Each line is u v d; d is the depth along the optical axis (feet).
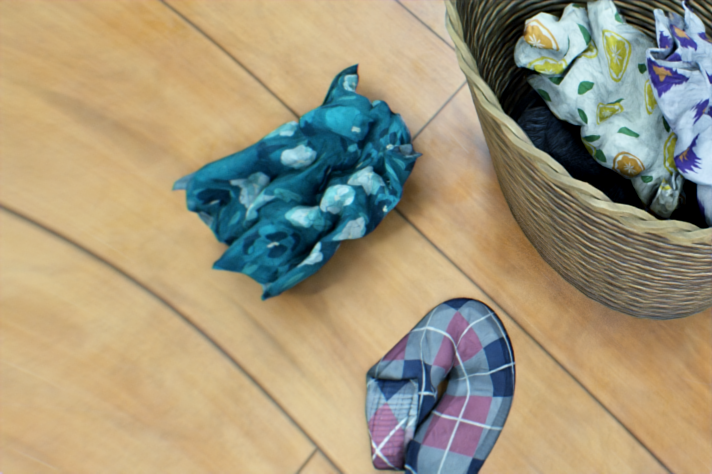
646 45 1.929
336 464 1.684
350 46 2.347
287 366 1.781
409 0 2.503
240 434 1.689
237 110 2.142
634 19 2.332
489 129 1.607
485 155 2.218
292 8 2.386
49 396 1.712
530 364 1.890
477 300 1.951
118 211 1.931
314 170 1.907
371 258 1.970
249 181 1.890
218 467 1.652
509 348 1.893
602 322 1.990
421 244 2.019
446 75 2.357
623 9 2.308
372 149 2.033
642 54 1.929
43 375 1.732
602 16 1.868
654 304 1.867
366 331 1.861
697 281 1.677
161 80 2.152
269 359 1.783
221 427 1.693
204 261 1.888
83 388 1.720
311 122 1.918
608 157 1.802
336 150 1.965
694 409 1.907
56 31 2.180
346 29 2.382
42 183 1.950
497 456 1.755
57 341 1.766
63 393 1.715
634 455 1.815
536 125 1.944
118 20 2.234
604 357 1.937
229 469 1.652
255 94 2.183
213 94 2.157
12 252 1.860
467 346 1.855
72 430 1.680
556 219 1.610
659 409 1.889
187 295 1.838
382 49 2.365
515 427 1.799
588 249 1.643
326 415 1.736
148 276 1.852
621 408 1.872
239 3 2.355
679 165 1.630
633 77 1.909
